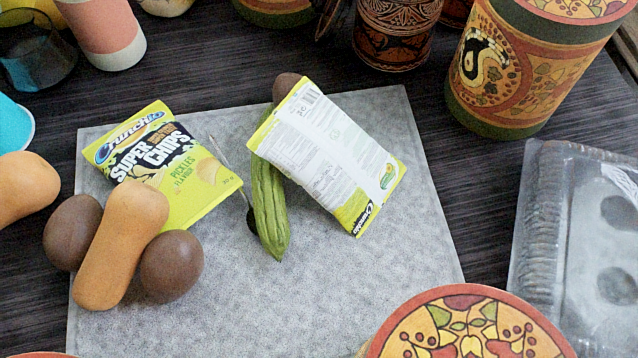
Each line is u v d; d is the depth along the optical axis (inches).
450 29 26.70
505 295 12.35
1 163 19.55
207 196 20.52
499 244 21.34
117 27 22.84
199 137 23.20
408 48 23.57
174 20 26.70
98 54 23.73
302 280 20.23
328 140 20.48
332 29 23.31
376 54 24.23
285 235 19.74
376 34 23.14
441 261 20.75
